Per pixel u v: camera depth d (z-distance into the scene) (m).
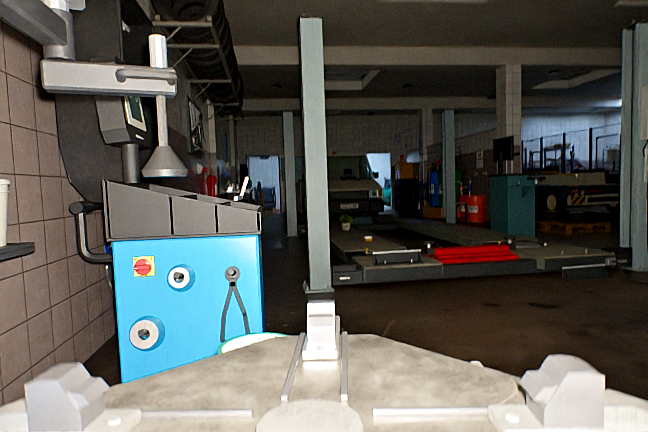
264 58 7.955
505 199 6.164
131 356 1.489
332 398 0.475
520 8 6.608
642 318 2.744
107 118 1.465
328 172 13.041
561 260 3.974
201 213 1.475
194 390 0.506
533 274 4.135
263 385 0.512
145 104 2.461
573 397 0.377
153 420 0.442
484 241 5.133
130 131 1.518
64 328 2.140
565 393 0.377
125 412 0.434
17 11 0.639
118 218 1.442
